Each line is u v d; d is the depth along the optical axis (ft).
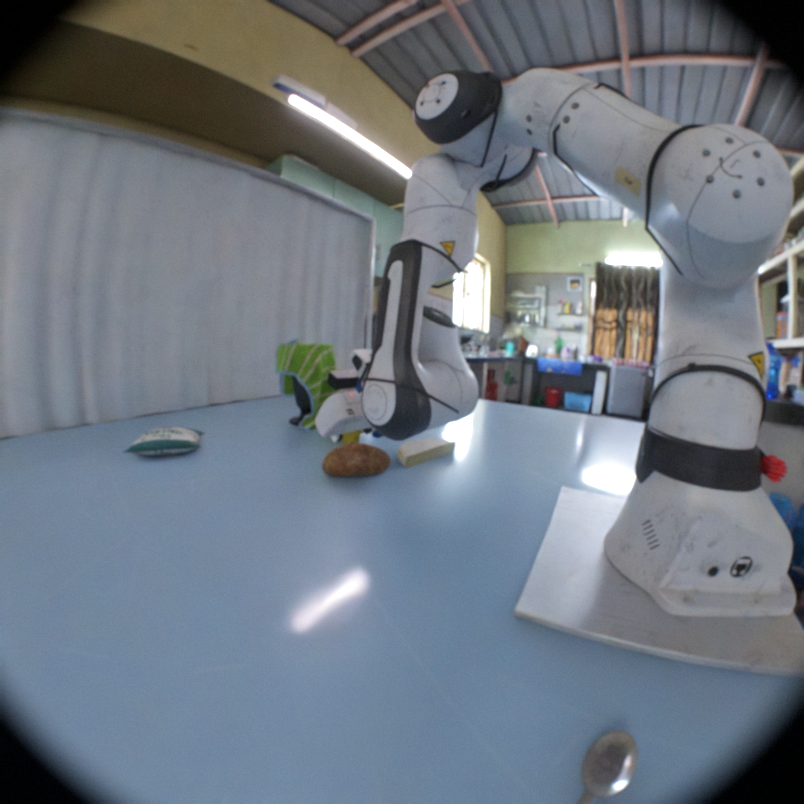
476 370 11.309
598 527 1.023
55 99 1.782
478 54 5.506
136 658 0.421
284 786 0.259
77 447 1.500
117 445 1.652
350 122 5.999
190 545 0.874
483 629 0.646
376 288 8.707
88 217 1.705
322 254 4.035
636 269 13.021
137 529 0.885
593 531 1.000
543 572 0.811
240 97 3.201
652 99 5.365
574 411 14.510
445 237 1.205
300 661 0.533
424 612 0.712
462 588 0.803
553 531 1.029
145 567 0.715
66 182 1.445
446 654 0.575
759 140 0.262
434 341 1.413
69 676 0.301
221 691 0.416
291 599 0.725
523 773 0.283
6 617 0.329
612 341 14.690
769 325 9.217
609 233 13.886
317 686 0.476
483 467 1.747
